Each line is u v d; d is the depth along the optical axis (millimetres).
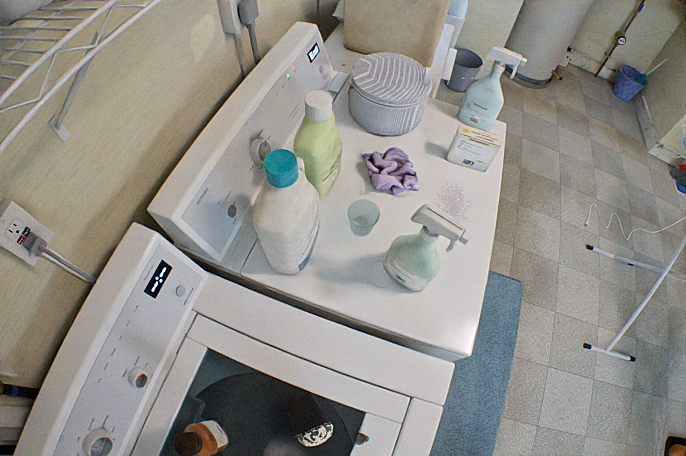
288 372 641
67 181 541
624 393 1407
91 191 609
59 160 508
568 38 2080
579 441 1308
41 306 544
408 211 826
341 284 734
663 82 2153
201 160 675
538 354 1525
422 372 650
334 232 792
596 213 1941
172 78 726
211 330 672
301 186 569
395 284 738
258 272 740
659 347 1517
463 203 843
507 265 1753
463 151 852
